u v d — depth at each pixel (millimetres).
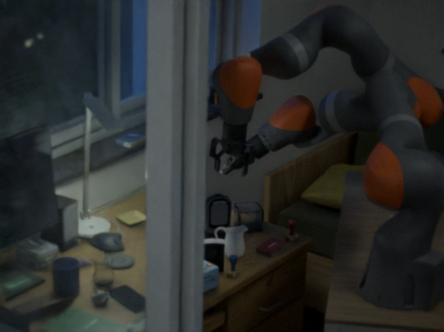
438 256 3410
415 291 3416
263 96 4794
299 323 4046
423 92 3898
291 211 4911
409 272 3407
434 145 5071
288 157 5069
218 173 4675
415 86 3890
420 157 3338
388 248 3406
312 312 4990
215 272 3566
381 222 3974
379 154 3379
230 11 4671
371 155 3406
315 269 4878
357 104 3792
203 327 3559
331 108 3815
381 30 5310
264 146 3993
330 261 4818
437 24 5126
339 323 3371
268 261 3765
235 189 4802
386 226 3444
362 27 3685
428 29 5160
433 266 3377
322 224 4811
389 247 3404
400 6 5213
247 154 3999
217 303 3668
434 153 4151
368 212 4046
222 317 3631
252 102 3616
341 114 3798
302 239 3917
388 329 3358
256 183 4917
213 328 3606
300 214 4887
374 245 3458
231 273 3645
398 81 3658
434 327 3336
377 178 3328
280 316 3927
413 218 3381
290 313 3976
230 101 3599
